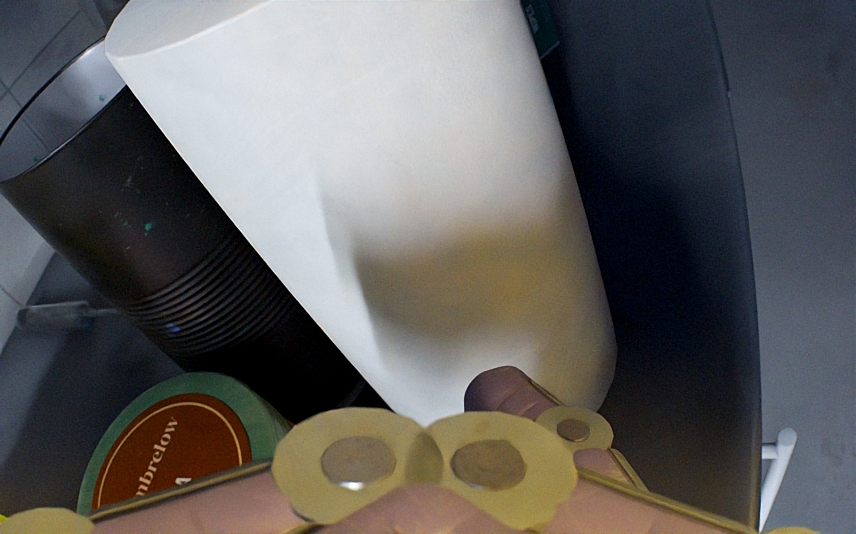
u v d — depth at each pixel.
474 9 0.144
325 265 0.179
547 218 0.196
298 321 0.288
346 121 0.142
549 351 0.228
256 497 0.068
